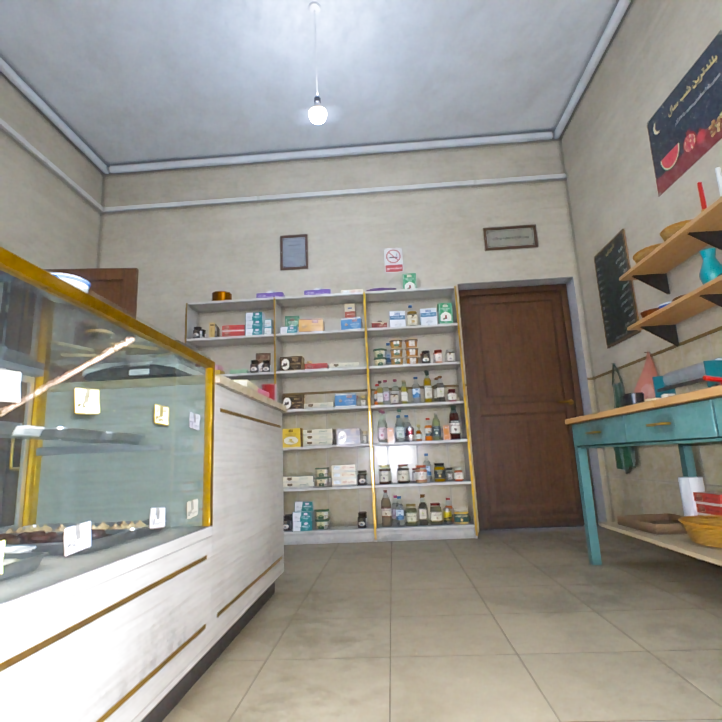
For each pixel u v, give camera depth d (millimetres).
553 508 4070
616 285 3530
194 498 1410
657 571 2457
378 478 3992
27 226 3647
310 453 4066
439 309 4020
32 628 752
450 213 4412
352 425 4090
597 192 3780
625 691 1263
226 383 1657
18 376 762
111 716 941
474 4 3168
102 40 3311
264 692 1347
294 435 3896
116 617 976
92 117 4027
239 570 1746
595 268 3862
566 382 4254
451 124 4308
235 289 4396
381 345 4210
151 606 1115
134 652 1034
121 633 990
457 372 4112
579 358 4187
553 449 4157
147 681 1074
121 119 4065
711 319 2542
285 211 4517
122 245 4552
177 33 3283
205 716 1232
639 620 1775
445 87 3872
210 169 4653
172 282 4447
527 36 3430
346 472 3823
